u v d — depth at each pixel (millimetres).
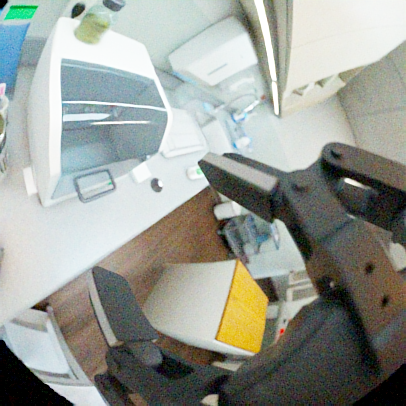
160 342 925
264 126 2267
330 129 1909
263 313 1135
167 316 859
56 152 133
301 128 2074
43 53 121
